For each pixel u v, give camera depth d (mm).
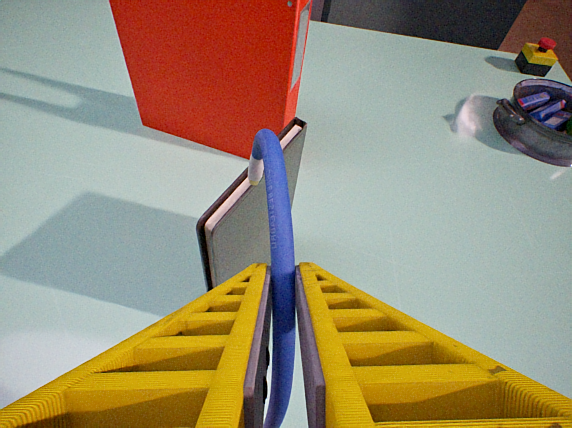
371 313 56
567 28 3108
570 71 2639
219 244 318
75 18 914
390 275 559
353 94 843
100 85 763
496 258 600
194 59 549
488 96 901
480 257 598
